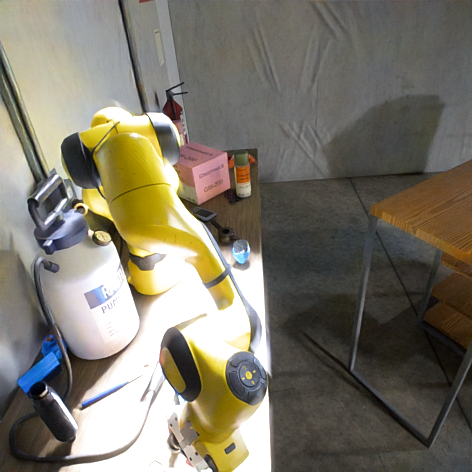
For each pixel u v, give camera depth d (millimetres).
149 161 586
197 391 526
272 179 3788
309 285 2491
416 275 2493
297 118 3432
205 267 641
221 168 1635
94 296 857
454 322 2059
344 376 1914
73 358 980
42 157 1061
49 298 845
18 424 822
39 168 1071
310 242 2891
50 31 1198
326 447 1631
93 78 1518
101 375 930
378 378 1889
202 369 524
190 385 524
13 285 969
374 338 2096
